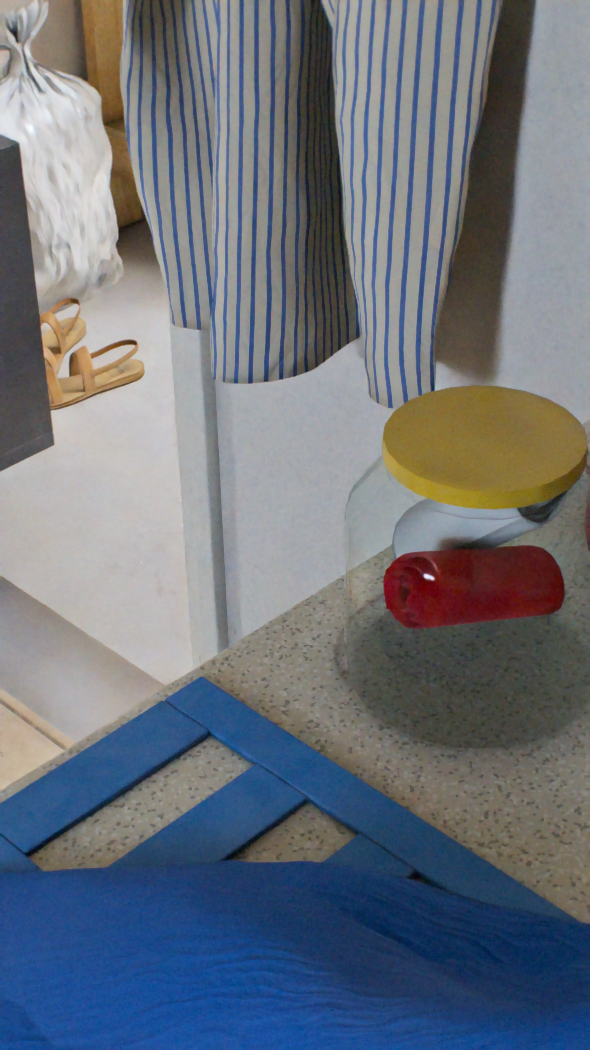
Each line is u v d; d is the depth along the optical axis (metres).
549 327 1.357
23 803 0.884
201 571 1.858
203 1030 0.709
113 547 2.663
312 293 1.382
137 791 0.897
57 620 2.500
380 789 0.895
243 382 1.387
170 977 0.729
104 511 2.748
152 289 3.418
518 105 1.283
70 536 2.691
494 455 0.868
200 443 1.754
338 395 1.586
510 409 0.908
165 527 2.707
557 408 0.907
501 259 1.363
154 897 0.784
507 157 1.313
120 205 3.641
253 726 0.931
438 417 0.902
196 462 1.775
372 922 0.775
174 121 1.357
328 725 0.938
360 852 0.850
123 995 0.729
